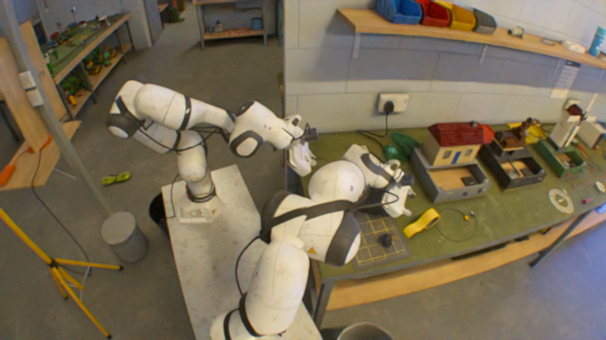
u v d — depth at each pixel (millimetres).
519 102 1483
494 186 1196
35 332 1275
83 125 2996
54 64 2550
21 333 1234
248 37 4982
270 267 497
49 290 1528
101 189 2274
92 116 3135
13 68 931
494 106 1480
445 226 1040
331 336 1522
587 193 1155
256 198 2279
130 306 1564
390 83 1291
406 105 1350
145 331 1460
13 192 2156
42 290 1514
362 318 1601
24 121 1045
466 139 1095
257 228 1241
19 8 4429
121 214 1773
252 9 4678
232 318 582
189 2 7638
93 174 2405
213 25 4757
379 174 891
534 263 1742
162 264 1813
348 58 1176
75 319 1423
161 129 931
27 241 1009
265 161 2590
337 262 532
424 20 892
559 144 1263
